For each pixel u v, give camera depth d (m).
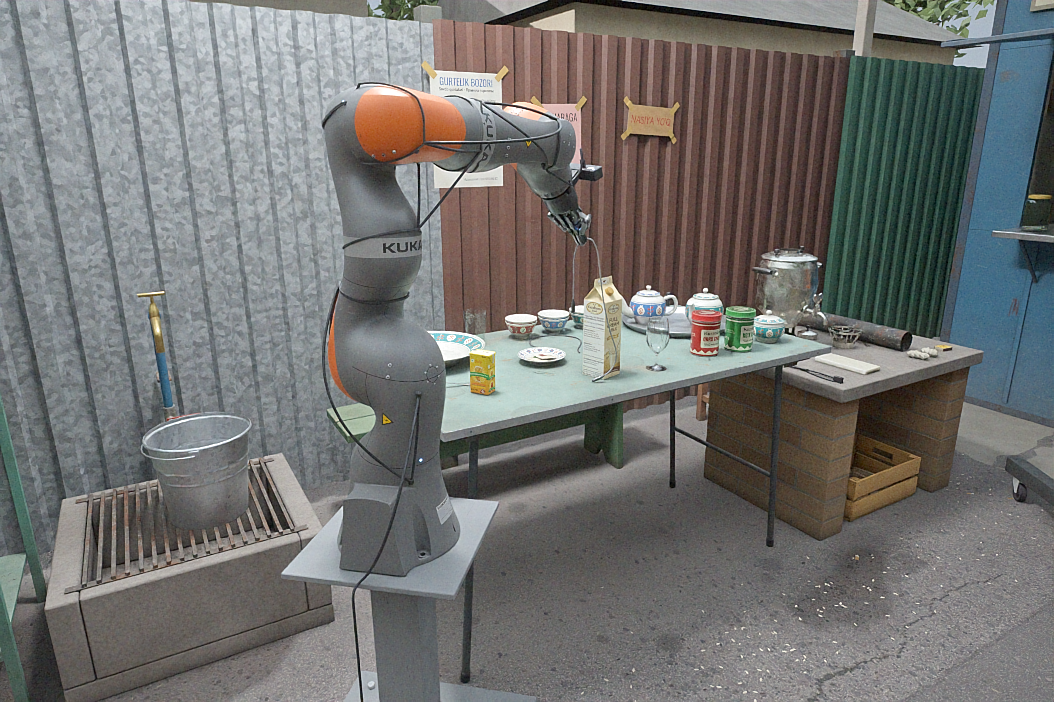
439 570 1.240
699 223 3.336
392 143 1.074
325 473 2.657
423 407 1.193
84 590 1.656
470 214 2.708
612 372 1.822
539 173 1.427
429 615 1.411
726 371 1.877
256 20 2.155
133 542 2.167
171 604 1.738
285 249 2.364
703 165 3.260
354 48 2.338
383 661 1.392
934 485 2.700
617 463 2.918
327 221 2.414
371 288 1.167
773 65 3.310
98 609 1.651
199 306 2.286
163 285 2.203
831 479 2.320
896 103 3.846
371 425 2.329
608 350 1.789
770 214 3.573
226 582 1.797
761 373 2.468
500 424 1.537
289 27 2.222
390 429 1.195
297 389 2.503
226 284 2.308
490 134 1.254
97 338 2.142
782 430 2.447
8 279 2.007
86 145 2.024
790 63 3.363
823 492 2.331
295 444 2.568
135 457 2.297
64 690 1.661
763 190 3.479
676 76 3.033
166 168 2.134
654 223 3.170
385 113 1.058
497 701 1.680
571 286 3.039
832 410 2.253
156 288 2.208
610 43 2.823
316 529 1.917
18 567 1.964
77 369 2.150
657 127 3.037
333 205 2.428
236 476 1.912
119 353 2.199
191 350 2.289
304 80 2.266
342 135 1.113
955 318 3.646
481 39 2.541
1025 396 3.406
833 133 3.643
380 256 1.140
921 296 4.469
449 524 1.315
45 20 1.904
